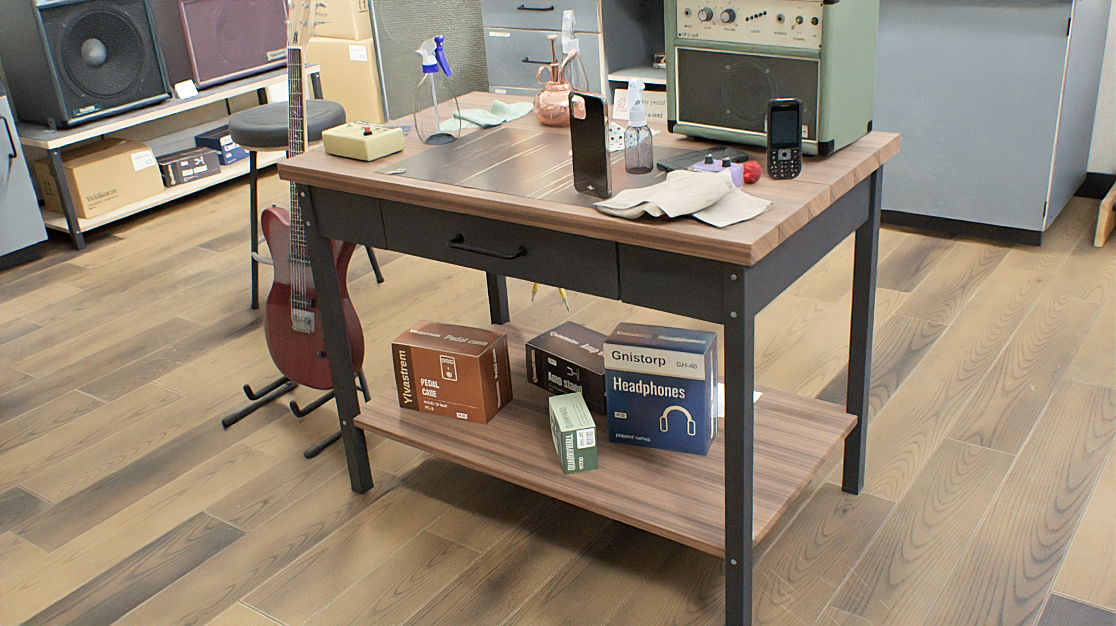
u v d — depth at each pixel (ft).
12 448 8.644
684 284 5.266
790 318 9.780
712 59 6.072
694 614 6.274
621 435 6.847
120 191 13.444
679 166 5.856
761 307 5.334
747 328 5.162
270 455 8.253
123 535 7.425
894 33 10.680
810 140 5.835
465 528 7.209
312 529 7.326
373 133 6.548
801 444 6.714
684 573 6.618
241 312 10.827
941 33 10.412
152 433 8.701
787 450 6.664
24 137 12.584
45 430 8.878
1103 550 6.528
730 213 5.200
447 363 7.138
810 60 5.661
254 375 9.519
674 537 6.013
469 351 7.076
